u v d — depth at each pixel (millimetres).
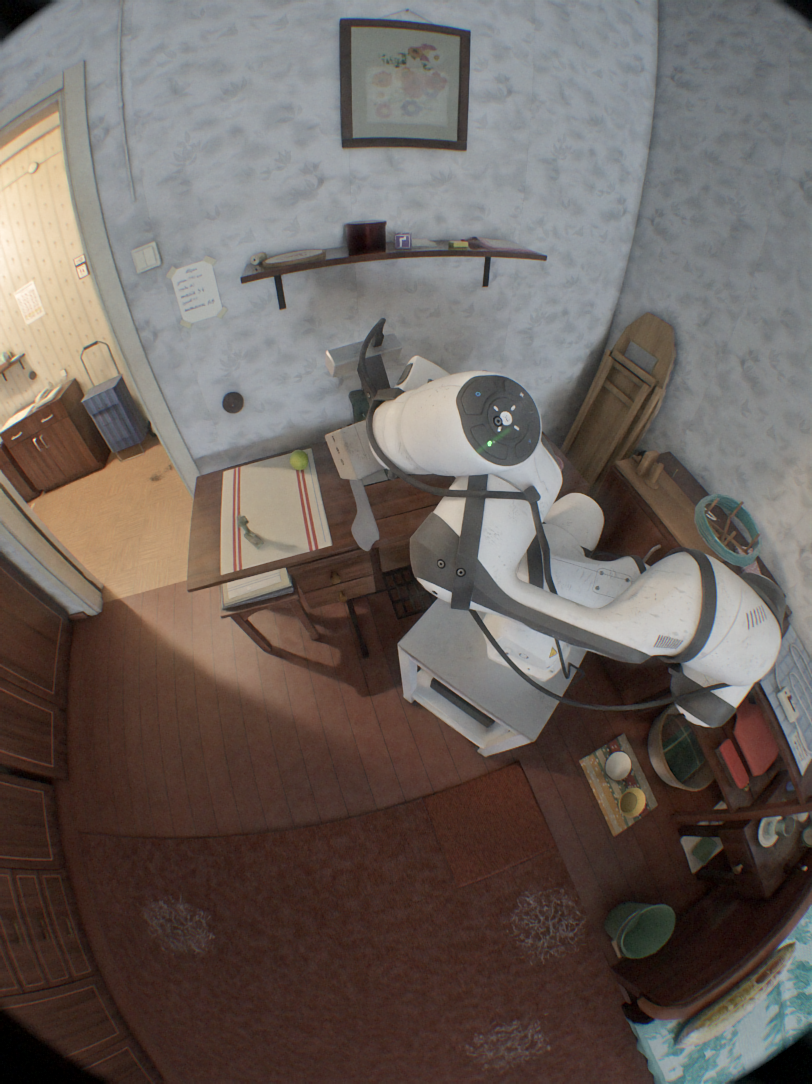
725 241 615
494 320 1123
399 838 995
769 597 296
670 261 850
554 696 419
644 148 633
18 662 873
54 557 1190
